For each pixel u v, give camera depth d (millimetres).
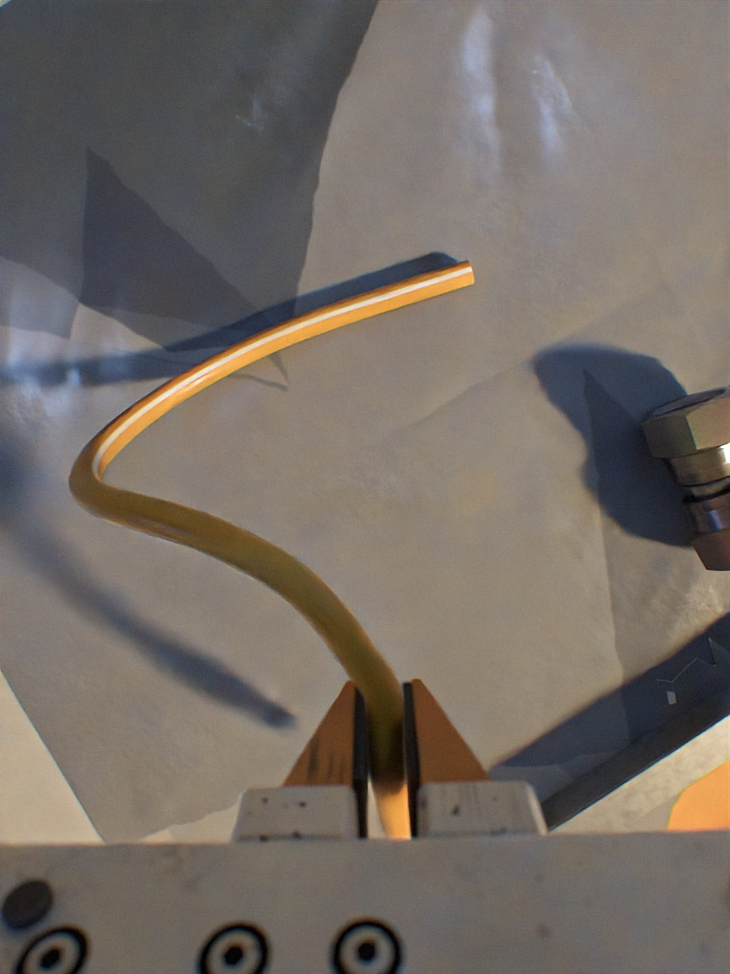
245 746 229
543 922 73
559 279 206
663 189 200
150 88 208
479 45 200
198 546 129
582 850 81
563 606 217
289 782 109
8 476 224
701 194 200
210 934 73
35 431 222
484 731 223
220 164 209
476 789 101
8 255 216
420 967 69
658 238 202
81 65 208
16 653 231
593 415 209
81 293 216
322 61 203
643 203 201
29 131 211
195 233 212
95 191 212
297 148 207
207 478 220
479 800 99
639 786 204
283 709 227
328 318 204
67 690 231
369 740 131
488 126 202
